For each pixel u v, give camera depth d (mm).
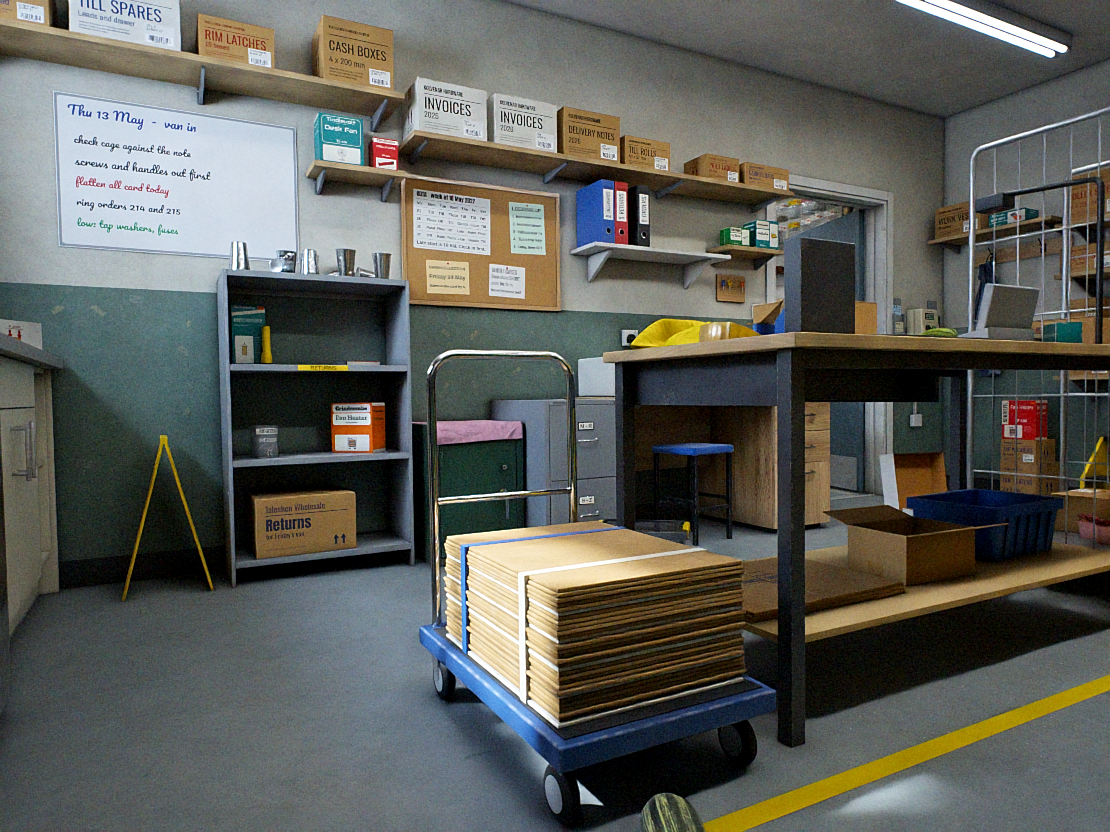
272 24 3211
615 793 1357
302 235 3293
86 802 1351
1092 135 4561
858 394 1813
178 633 2327
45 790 1395
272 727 1650
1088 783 1370
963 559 2051
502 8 3722
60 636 2313
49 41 2670
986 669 1936
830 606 1766
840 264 1514
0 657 1639
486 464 3292
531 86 3810
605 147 3734
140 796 1369
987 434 5197
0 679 1632
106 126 2925
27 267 2819
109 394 2958
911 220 5261
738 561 1443
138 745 1572
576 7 3793
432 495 1818
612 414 3387
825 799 1327
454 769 1453
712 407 4211
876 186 5077
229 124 3136
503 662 1461
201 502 3128
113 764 1491
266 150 3209
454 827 1257
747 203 4500
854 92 4917
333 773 1444
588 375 3752
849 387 1797
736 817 1274
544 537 1704
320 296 3337
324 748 1548
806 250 1467
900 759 1467
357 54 3137
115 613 2556
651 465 4038
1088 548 2387
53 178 2851
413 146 3400
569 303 3951
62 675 1982
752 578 1952
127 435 2992
